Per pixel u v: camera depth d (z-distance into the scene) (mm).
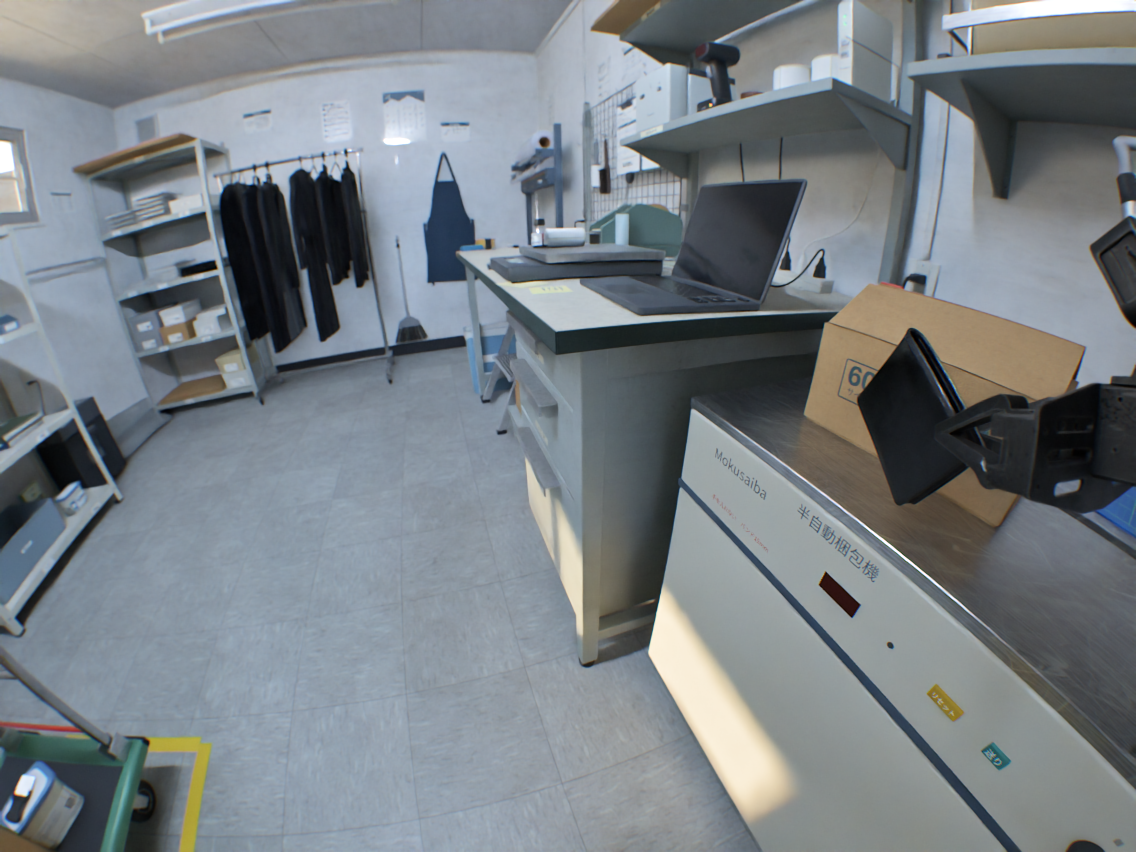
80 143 1362
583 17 1681
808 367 775
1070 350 240
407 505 1546
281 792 602
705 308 587
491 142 2733
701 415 553
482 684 907
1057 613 193
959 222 551
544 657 980
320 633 1003
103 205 1688
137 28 965
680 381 681
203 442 2009
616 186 1839
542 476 848
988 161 415
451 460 1837
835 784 342
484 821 615
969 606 223
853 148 714
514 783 691
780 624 440
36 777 283
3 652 293
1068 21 183
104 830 315
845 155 740
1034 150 378
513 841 582
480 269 1174
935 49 456
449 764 721
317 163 2391
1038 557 245
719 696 594
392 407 2365
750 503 475
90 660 741
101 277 1749
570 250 945
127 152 1446
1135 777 77
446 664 953
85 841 279
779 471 419
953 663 228
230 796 561
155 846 404
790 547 415
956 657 226
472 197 2890
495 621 1082
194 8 1007
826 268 888
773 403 544
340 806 604
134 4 804
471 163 2765
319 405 2428
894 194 625
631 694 879
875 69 501
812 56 710
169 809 487
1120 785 84
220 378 2640
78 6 618
